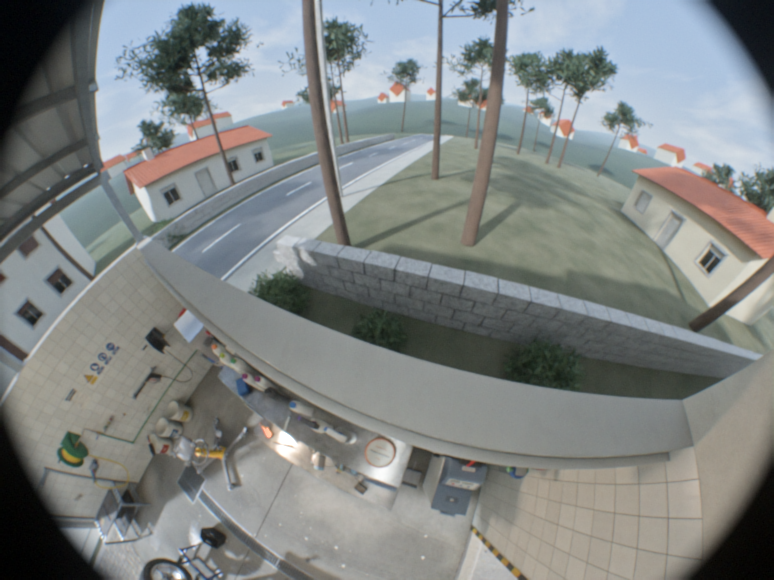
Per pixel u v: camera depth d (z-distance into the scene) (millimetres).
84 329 673
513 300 2400
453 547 1054
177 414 1620
